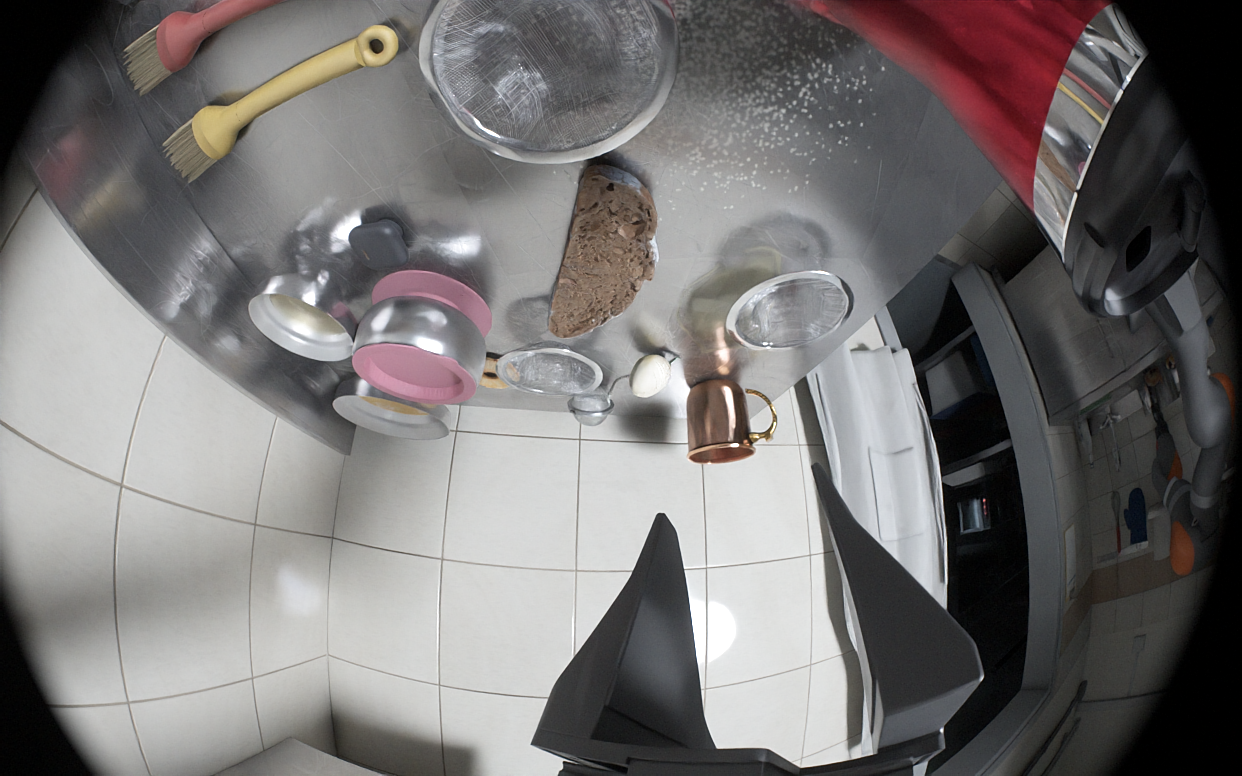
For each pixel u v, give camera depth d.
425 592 0.454
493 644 0.437
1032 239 0.858
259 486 0.306
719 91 0.146
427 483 0.522
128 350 0.119
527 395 0.511
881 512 0.515
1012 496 4.798
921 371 1.782
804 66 0.122
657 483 0.566
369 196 0.201
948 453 4.181
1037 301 0.837
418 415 0.516
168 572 0.141
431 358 0.268
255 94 0.095
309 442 0.420
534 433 0.577
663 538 0.118
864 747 0.339
